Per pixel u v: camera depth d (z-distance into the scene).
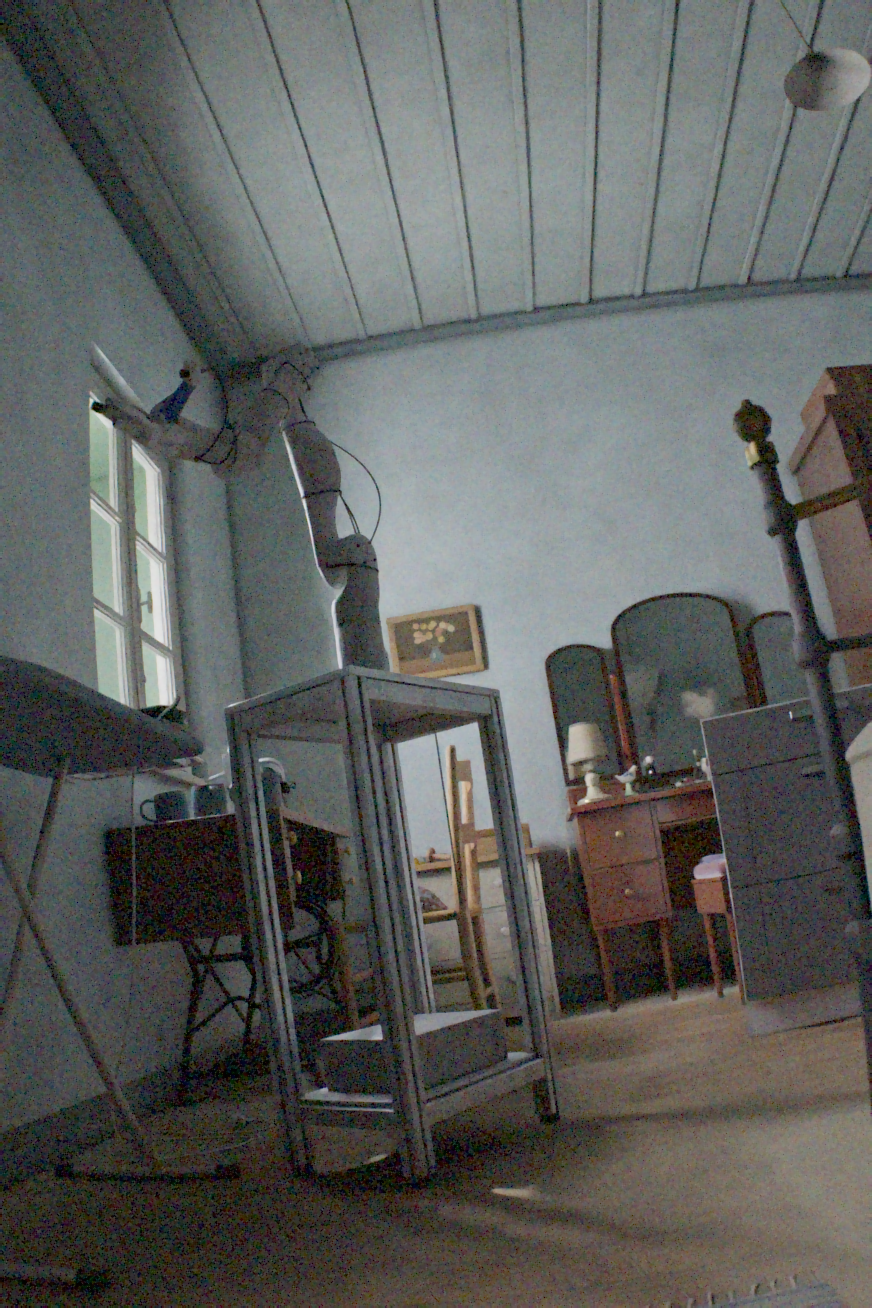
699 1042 2.347
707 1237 1.012
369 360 4.361
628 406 4.162
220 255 3.546
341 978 2.530
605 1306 0.870
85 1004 2.109
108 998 2.238
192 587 3.571
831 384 3.529
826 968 2.195
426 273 3.872
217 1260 1.164
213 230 3.389
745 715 2.378
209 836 2.390
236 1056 2.655
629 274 4.022
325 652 4.077
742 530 3.979
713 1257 0.944
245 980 3.352
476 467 4.180
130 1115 1.584
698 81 2.851
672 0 2.464
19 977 1.438
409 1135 1.474
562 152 3.203
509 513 4.115
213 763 3.477
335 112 2.880
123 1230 1.314
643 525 4.035
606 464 4.114
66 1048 1.963
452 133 3.039
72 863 2.209
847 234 3.774
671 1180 1.273
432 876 3.442
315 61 2.636
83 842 2.293
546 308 4.219
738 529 3.982
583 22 2.570
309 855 3.149
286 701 1.736
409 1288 1.010
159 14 2.316
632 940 3.673
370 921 1.569
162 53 2.485
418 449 4.230
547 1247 1.090
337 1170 1.629
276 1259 1.158
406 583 4.101
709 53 2.714
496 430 4.208
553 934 3.716
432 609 4.063
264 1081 2.750
